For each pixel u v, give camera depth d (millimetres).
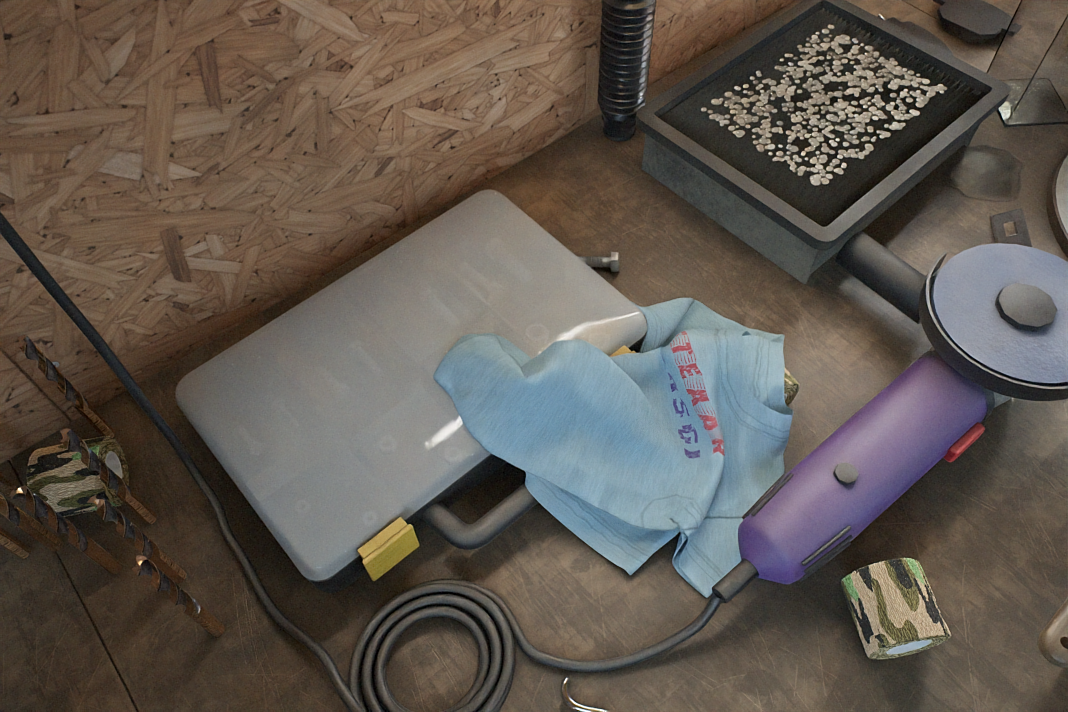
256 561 610
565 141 845
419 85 685
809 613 580
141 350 679
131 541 621
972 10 919
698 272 748
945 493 626
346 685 561
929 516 616
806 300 728
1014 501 621
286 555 612
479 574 601
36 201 540
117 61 515
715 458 616
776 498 571
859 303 725
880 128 773
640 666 563
